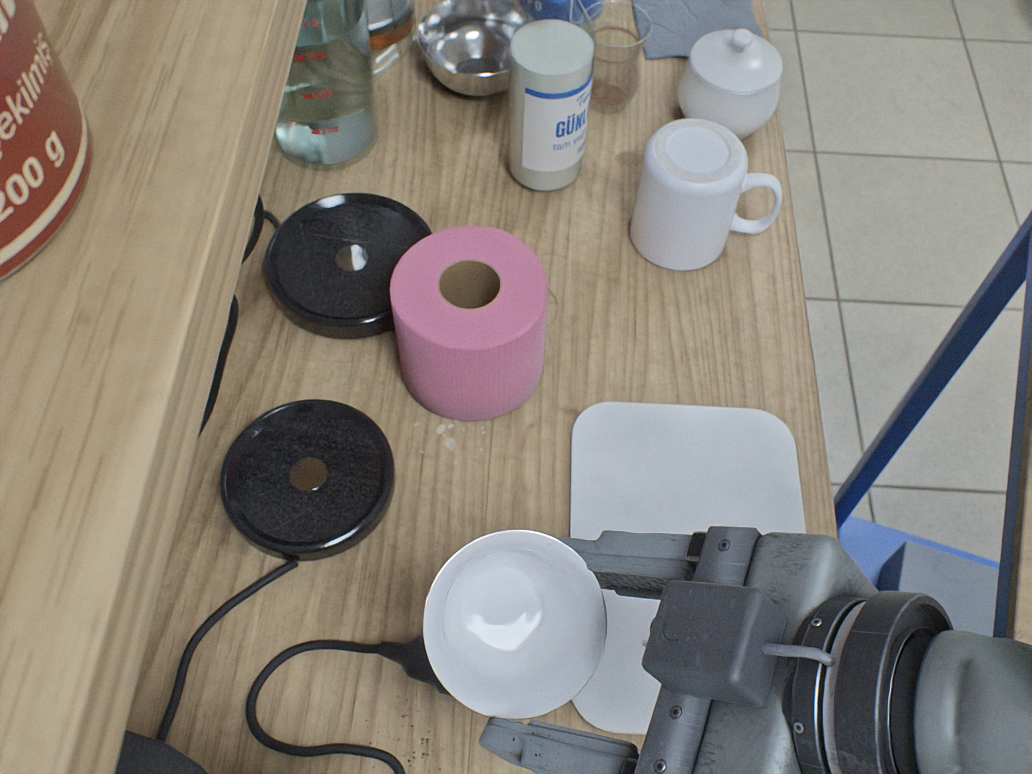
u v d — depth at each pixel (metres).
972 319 1.067
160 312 0.208
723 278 0.802
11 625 0.171
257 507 0.667
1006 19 2.399
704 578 0.344
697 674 0.298
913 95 2.246
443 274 0.676
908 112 2.216
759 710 0.301
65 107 0.212
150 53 0.250
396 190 0.844
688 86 0.848
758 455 0.712
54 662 0.168
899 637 0.293
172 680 0.619
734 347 0.766
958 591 1.347
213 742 0.600
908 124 2.195
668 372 0.752
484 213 0.833
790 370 0.756
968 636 0.286
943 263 1.984
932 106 2.228
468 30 0.927
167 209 0.223
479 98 0.907
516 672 0.423
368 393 0.735
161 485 0.195
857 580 0.331
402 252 0.782
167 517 0.199
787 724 0.295
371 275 0.769
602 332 0.770
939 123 2.199
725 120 0.843
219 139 0.235
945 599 1.340
